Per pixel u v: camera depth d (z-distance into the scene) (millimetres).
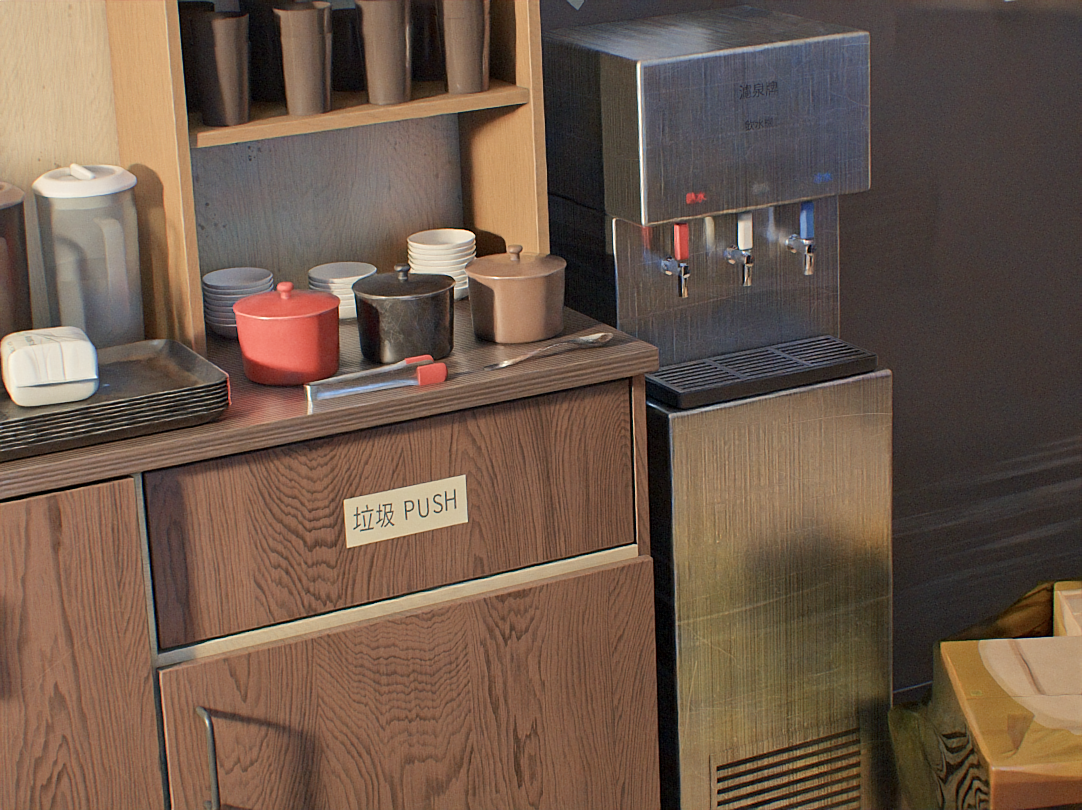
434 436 3072
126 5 3154
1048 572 4239
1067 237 4083
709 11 3640
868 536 3573
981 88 3930
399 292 3114
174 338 3215
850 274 3900
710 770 3540
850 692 3627
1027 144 3999
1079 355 4155
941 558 4123
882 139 3866
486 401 3069
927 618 4140
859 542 3568
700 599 3463
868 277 3917
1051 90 3995
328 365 3085
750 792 3585
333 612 3072
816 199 3551
